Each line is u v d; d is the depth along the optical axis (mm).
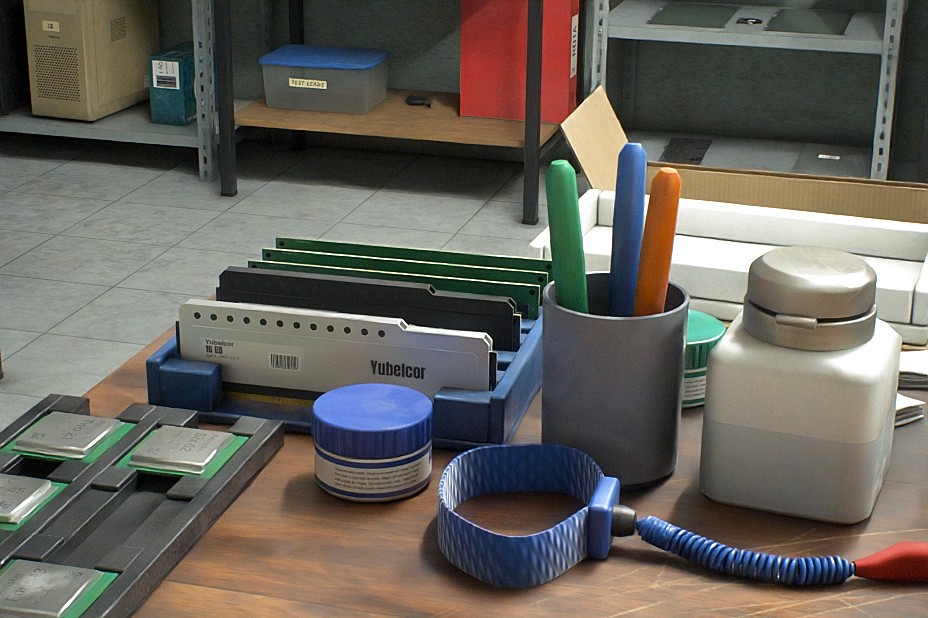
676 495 623
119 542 580
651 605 548
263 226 4124
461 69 4318
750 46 4442
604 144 2567
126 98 4729
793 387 590
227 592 553
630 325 602
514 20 4233
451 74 4695
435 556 578
